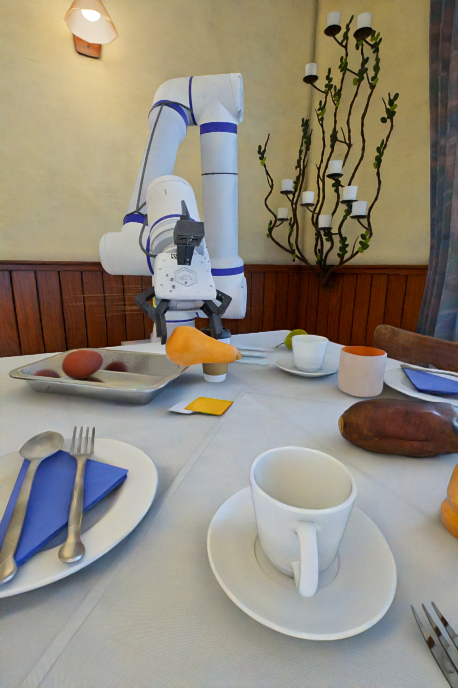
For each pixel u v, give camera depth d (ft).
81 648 0.647
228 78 2.989
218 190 3.343
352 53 5.458
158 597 0.751
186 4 5.014
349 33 5.472
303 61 6.118
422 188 4.653
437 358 2.754
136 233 2.433
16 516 0.844
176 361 1.664
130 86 4.891
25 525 0.849
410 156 4.761
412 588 0.779
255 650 0.649
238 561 0.800
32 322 4.879
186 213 1.695
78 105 4.640
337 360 2.705
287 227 6.713
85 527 0.916
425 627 0.678
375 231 5.393
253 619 0.706
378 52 4.618
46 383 1.859
